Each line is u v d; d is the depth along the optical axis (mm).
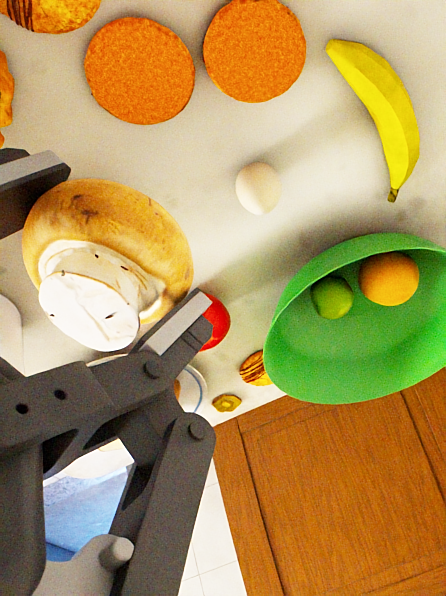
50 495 2121
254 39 320
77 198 122
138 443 132
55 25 274
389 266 545
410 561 1553
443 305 640
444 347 671
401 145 422
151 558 108
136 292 141
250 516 1674
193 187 428
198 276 525
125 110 335
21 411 94
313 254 551
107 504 2380
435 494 1586
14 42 280
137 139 370
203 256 503
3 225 125
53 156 127
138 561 105
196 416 132
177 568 112
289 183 457
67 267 128
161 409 131
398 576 1548
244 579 1625
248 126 392
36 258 130
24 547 89
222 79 338
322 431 1704
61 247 128
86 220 122
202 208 451
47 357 548
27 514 92
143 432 129
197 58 330
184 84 332
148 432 128
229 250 508
